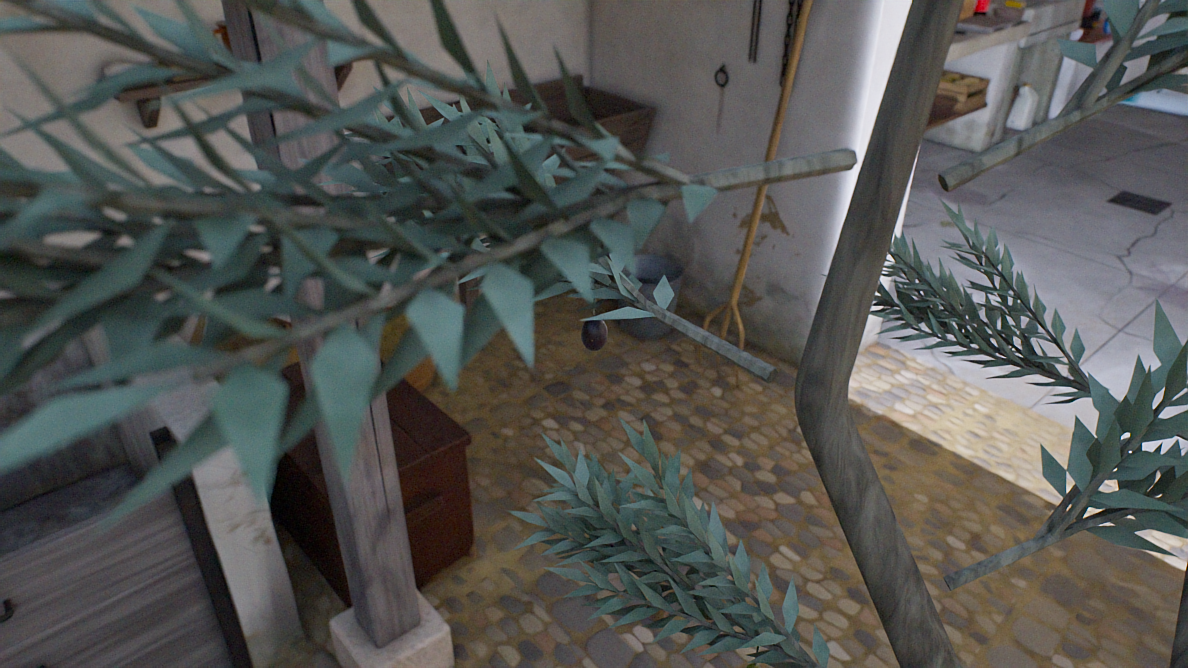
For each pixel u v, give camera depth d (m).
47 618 1.699
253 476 0.124
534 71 3.416
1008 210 4.590
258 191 0.221
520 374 3.216
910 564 0.440
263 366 0.163
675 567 0.665
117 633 1.820
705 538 0.645
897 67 0.316
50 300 0.182
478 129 0.498
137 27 2.418
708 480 2.699
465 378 3.192
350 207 0.233
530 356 0.180
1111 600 2.285
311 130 0.187
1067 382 0.740
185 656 1.965
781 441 2.870
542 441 2.868
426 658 1.997
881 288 0.862
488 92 0.211
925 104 0.318
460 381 3.175
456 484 2.224
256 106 0.189
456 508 2.262
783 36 2.809
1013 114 5.792
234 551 1.886
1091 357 3.326
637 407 3.036
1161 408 0.408
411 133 0.250
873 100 2.681
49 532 2.489
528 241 0.220
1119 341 3.429
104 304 0.177
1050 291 3.795
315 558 2.276
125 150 2.526
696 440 2.874
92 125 2.442
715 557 0.604
